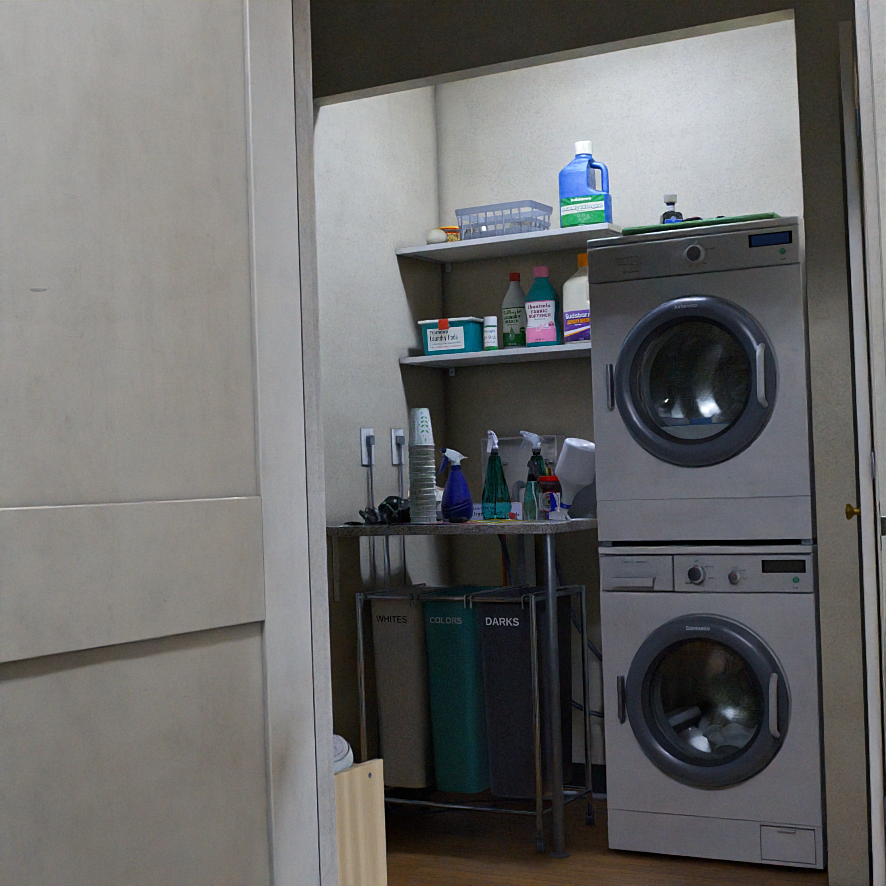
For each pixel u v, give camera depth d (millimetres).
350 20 4272
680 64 4604
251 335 2112
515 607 4081
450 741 4194
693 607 3874
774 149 4451
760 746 3731
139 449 1900
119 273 1881
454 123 5014
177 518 1945
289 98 2201
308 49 2323
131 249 1902
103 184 1862
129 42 1913
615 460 3988
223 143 2075
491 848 4099
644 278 3949
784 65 4435
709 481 3853
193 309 2004
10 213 1724
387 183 4755
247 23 2122
